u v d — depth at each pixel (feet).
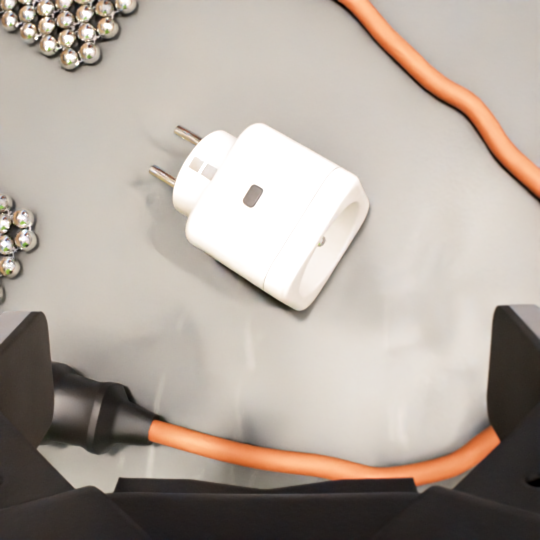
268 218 0.932
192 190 1.009
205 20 1.198
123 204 1.195
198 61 1.190
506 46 1.021
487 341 0.972
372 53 1.093
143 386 1.135
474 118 1.001
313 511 0.243
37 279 1.227
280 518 0.241
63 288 1.208
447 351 0.990
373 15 1.071
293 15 1.146
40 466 0.243
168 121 1.191
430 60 1.060
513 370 0.401
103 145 1.225
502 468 0.218
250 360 1.085
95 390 1.061
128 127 1.214
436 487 0.198
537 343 0.367
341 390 1.032
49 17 1.272
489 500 0.191
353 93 1.094
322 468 0.995
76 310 1.194
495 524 0.176
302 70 1.127
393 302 1.027
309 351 1.057
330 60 1.114
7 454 0.251
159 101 1.203
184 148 1.174
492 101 1.018
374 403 1.013
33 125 1.278
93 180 1.221
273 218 0.930
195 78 1.187
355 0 1.083
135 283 1.167
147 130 1.202
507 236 0.984
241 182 0.952
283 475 1.041
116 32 1.236
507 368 0.413
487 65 1.028
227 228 0.949
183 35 1.207
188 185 1.011
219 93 1.169
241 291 1.106
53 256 1.224
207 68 1.183
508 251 0.980
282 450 1.028
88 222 1.212
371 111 1.080
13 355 0.424
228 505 0.251
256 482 1.052
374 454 1.001
